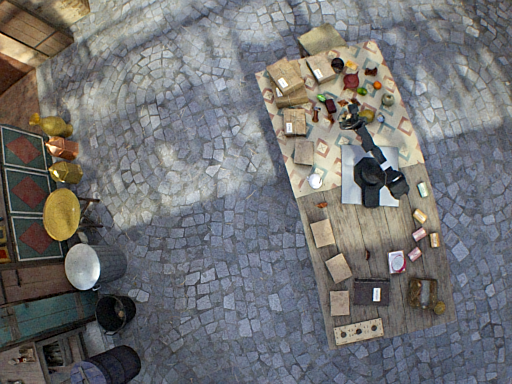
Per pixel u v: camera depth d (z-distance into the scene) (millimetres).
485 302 2083
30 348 2904
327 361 2677
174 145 3071
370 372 2530
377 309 1812
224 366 3049
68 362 3434
